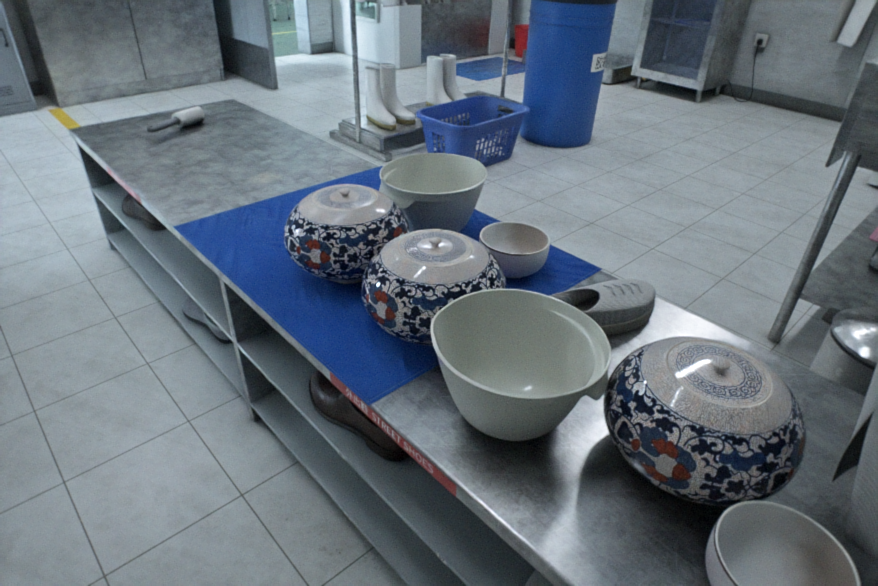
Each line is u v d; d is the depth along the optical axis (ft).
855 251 6.414
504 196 8.854
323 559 3.772
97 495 4.123
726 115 13.202
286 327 3.318
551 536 2.231
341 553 3.812
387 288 2.926
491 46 18.243
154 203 4.692
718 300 6.546
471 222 4.533
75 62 12.143
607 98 14.119
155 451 4.487
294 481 4.293
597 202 8.766
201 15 13.486
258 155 5.685
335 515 4.058
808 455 2.602
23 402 4.881
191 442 4.578
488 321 2.889
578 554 2.168
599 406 2.846
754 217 8.487
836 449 2.635
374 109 10.424
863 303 5.499
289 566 3.722
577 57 9.901
